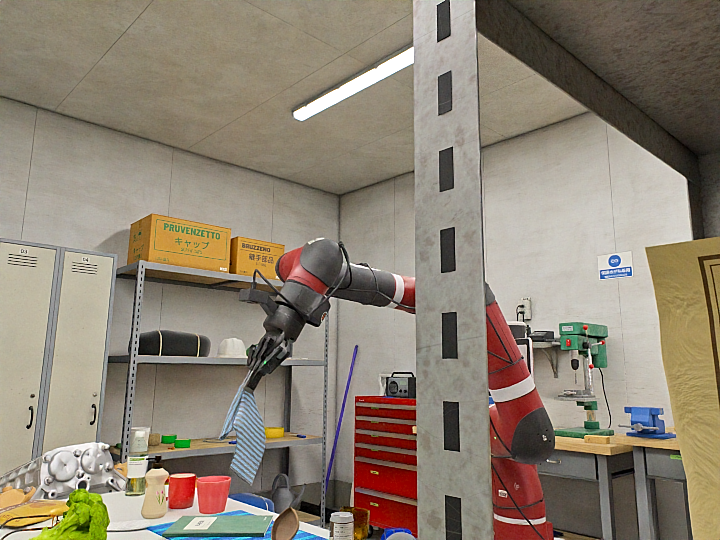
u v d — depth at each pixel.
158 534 1.506
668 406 3.132
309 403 4.933
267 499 4.125
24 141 3.651
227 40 2.954
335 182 5.128
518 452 1.337
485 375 0.235
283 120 3.879
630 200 3.437
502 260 4.044
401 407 3.830
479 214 0.248
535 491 1.488
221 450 3.714
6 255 2.960
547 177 3.871
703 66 0.433
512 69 3.208
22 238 3.569
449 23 0.277
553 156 3.859
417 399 0.260
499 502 1.502
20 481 2.341
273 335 1.106
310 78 3.324
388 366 4.721
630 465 2.892
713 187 0.599
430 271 0.264
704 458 0.262
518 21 0.369
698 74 0.445
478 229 0.247
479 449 0.232
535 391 1.339
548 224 3.817
